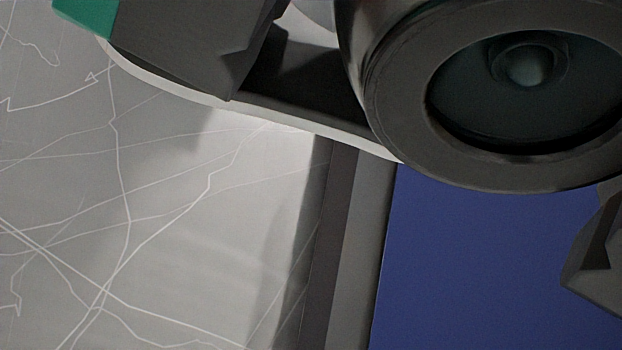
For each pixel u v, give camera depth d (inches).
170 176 7.24
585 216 6.71
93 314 6.88
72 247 7.03
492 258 6.58
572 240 6.65
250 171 7.29
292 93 4.82
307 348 6.45
